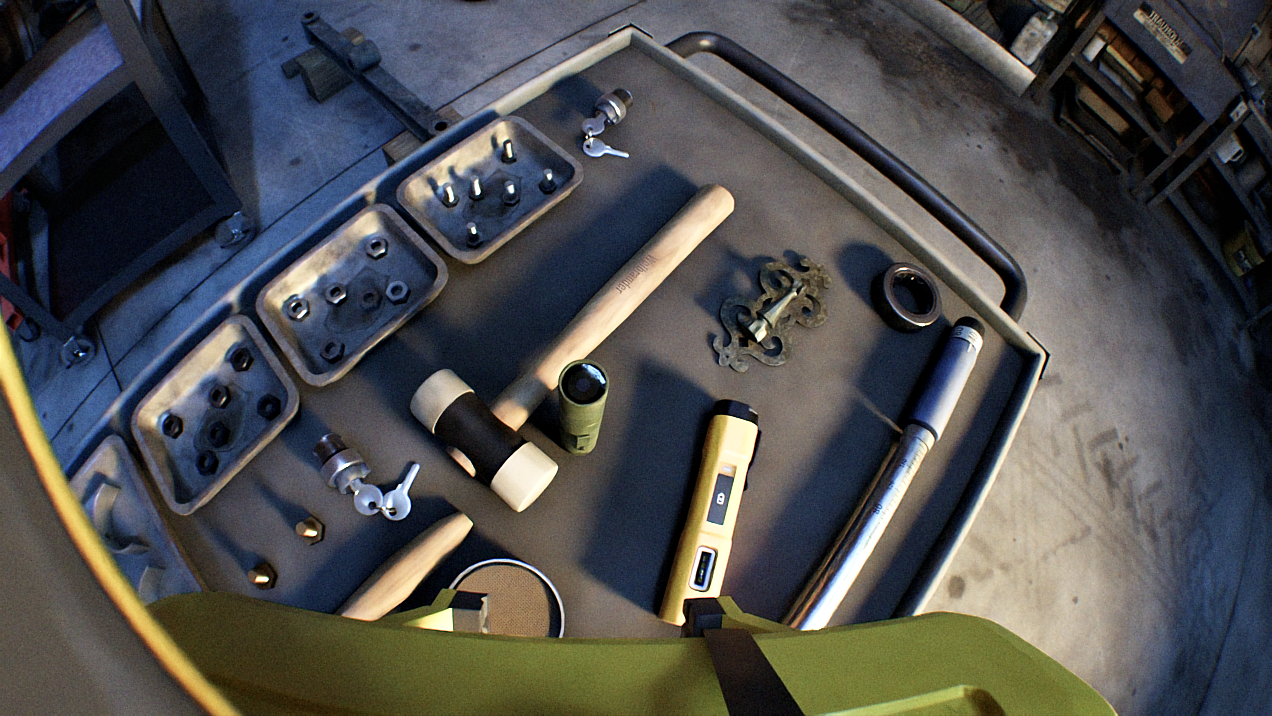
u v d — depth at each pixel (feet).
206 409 1.111
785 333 1.392
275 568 1.007
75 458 0.948
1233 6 3.763
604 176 1.551
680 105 1.718
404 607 1.024
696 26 6.169
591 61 1.743
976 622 0.353
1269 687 3.013
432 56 5.438
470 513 1.129
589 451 1.209
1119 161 6.334
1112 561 3.943
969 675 0.277
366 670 0.274
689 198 1.555
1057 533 4.021
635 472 1.214
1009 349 1.493
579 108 1.658
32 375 3.309
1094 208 6.020
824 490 1.246
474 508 1.135
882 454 1.302
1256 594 3.812
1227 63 4.392
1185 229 6.478
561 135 1.600
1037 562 3.890
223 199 3.642
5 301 2.969
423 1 5.882
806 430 1.305
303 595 0.995
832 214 1.605
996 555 3.890
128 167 3.697
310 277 1.272
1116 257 5.691
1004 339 1.508
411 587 1.006
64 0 5.007
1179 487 4.380
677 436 1.261
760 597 1.127
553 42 5.721
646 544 1.150
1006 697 0.241
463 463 1.080
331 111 4.965
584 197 1.511
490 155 1.516
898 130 5.862
